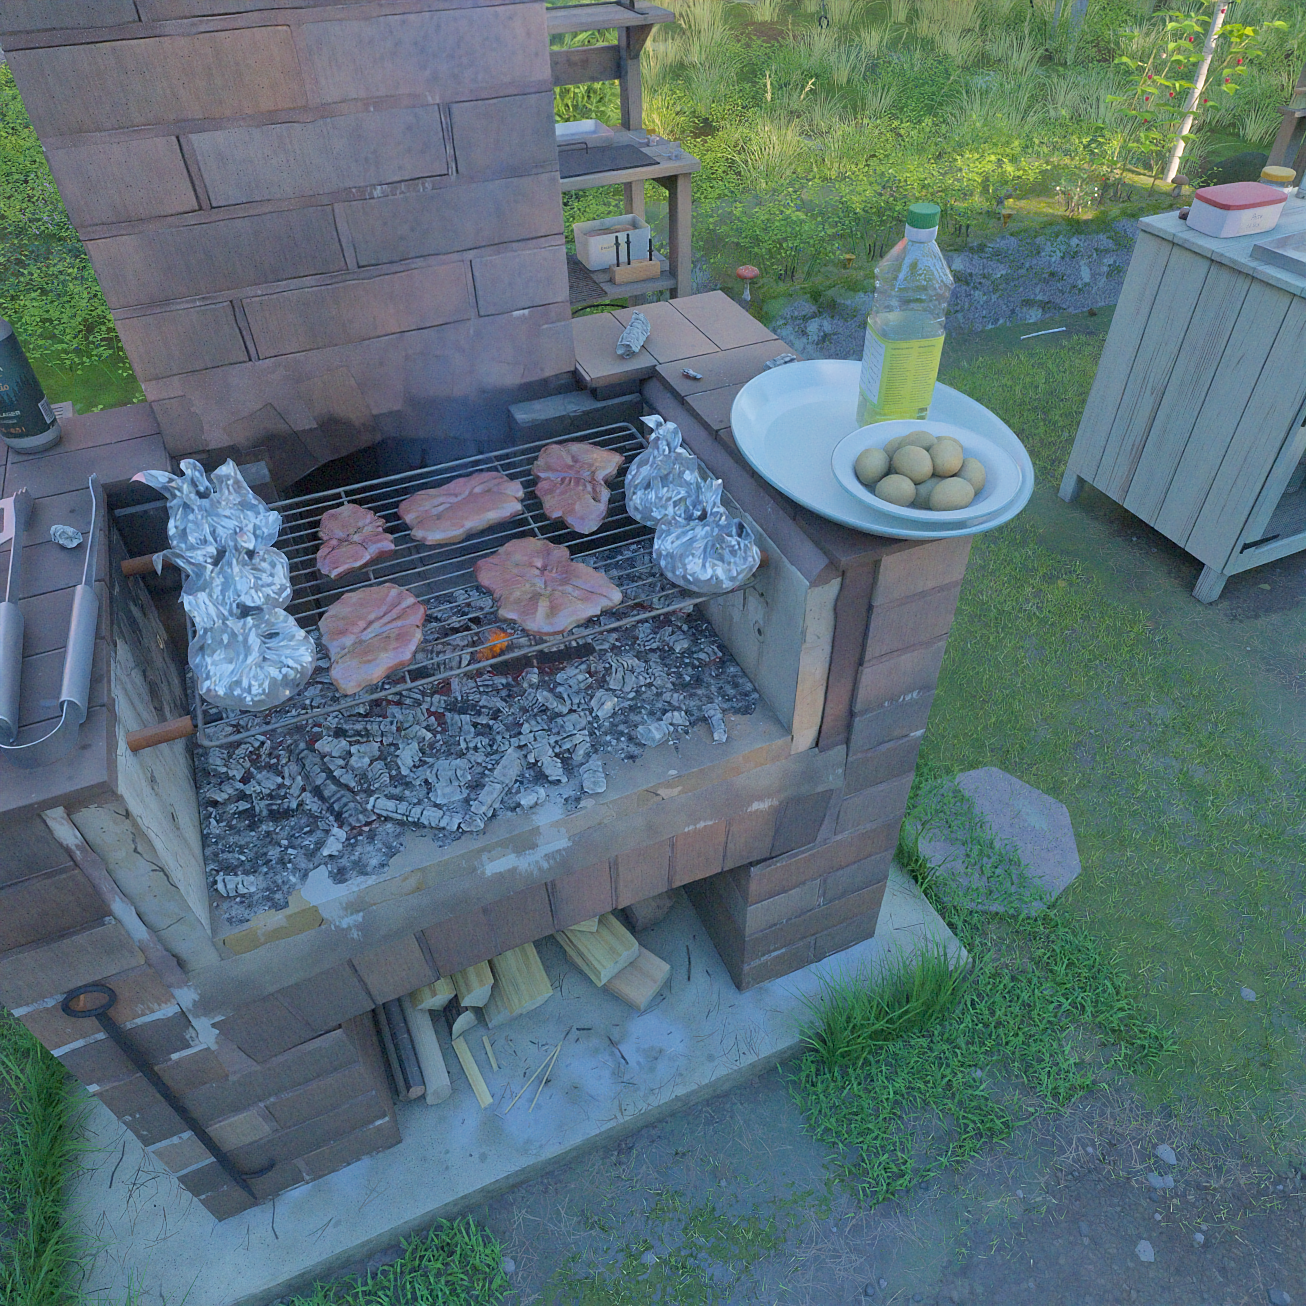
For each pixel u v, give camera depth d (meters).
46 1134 1.436
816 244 3.598
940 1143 1.523
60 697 0.851
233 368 1.194
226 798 1.167
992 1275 1.389
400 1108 1.516
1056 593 2.519
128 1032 1.056
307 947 1.096
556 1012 1.630
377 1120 1.403
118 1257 1.368
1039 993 1.695
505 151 1.167
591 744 1.233
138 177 1.031
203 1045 1.127
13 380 1.161
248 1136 1.286
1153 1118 1.547
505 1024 1.615
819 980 1.665
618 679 1.302
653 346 1.425
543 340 1.339
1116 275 3.809
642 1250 1.419
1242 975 1.725
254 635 0.934
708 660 1.330
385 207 1.150
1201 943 1.773
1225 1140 1.521
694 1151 1.521
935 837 1.951
